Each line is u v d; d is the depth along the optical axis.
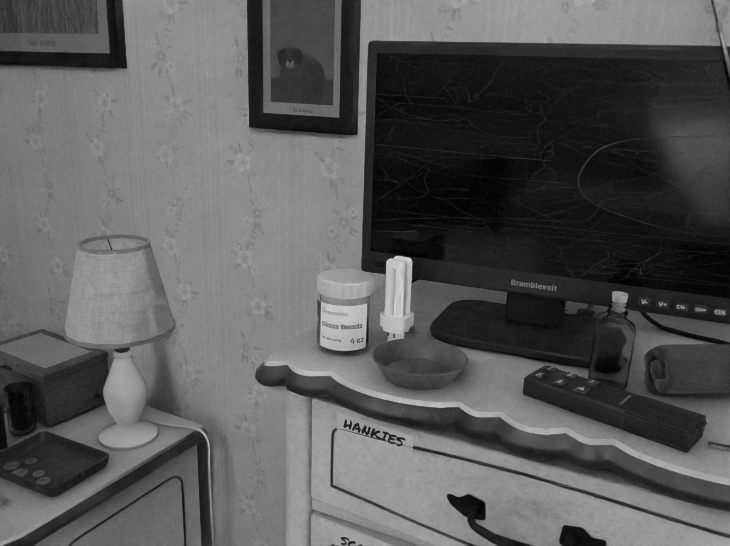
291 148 1.182
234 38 1.179
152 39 1.257
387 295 0.791
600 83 0.730
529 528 0.673
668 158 0.724
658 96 0.713
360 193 1.144
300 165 1.182
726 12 0.856
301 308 1.255
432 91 0.801
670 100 0.709
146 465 1.211
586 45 0.728
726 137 0.698
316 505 0.810
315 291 1.232
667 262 0.750
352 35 1.060
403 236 0.860
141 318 1.161
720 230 0.722
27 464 1.181
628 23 0.907
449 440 0.691
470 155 0.803
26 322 1.618
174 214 1.335
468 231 0.827
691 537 0.609
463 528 0.708
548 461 0.654
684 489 0.561
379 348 0.739
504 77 0.766
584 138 0.750
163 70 1.263
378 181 0.854
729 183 0.708
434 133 0.812
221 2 1.173
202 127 1.255
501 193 0.800
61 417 1.321
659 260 0.753
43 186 1.480
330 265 1.204
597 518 0.640
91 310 1.141
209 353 1.383
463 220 0.826
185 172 1.298
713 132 0.702
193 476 1.363
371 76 0.824
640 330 0.881
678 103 0.707
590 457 0.603
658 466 0.578
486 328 0.829
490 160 0.795
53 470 1.166
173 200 1.327
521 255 0.809
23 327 1.628
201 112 1.248
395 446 0.724
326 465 0.782
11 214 1.548
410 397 0.676
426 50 0.792
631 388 0.713
